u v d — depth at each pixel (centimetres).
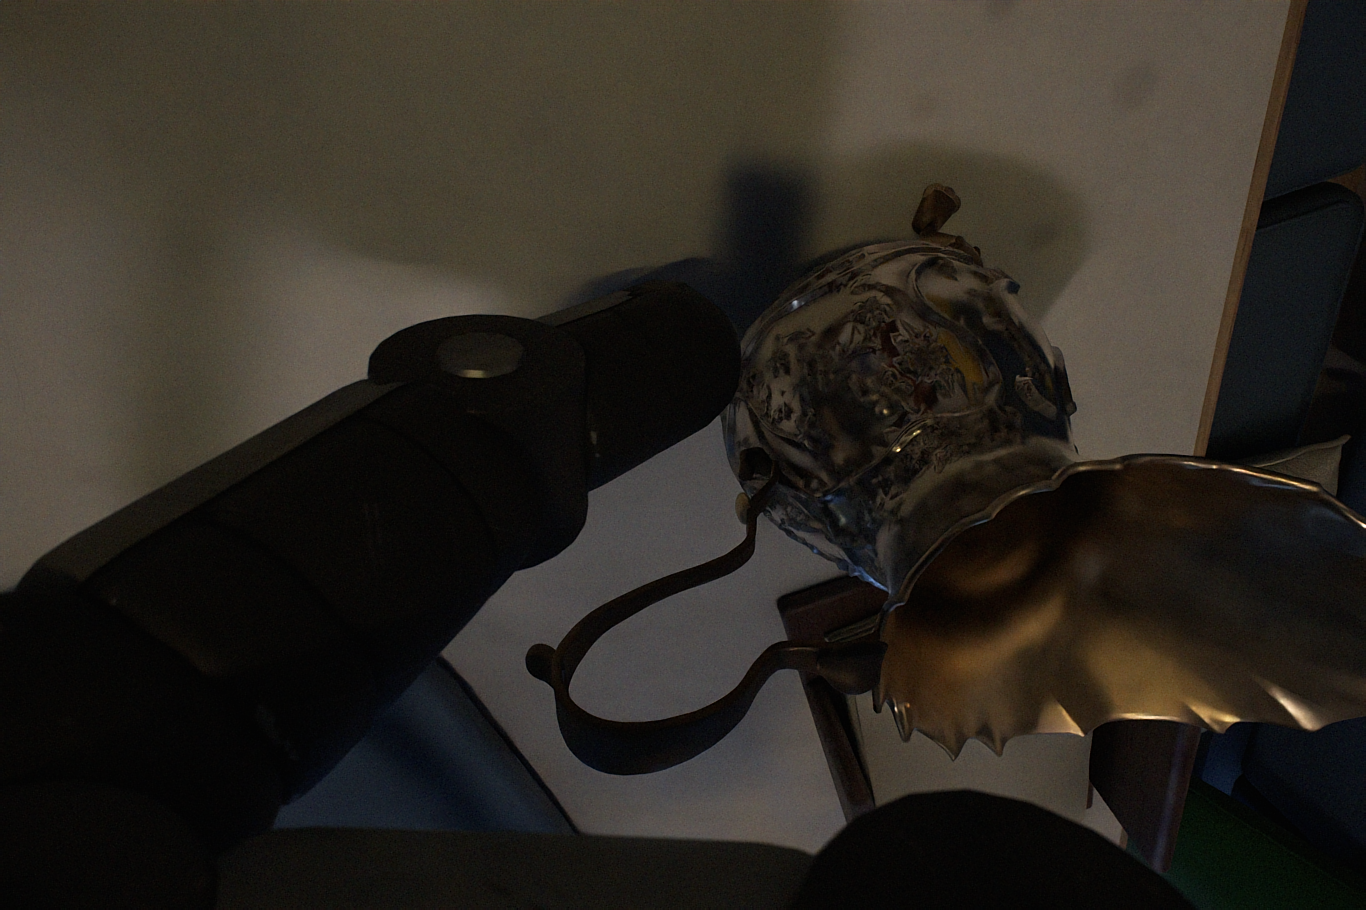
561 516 6.0
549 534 5.9
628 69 13.5
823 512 12.5
